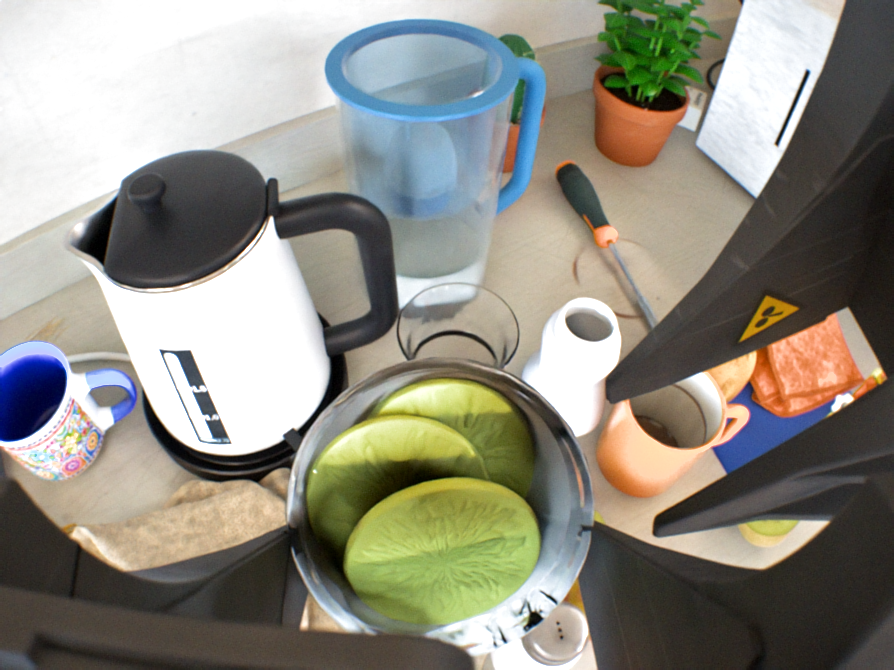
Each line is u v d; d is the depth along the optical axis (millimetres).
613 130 692
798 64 549
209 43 519
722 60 901
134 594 67
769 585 63
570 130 767
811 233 122
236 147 609
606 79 652
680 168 736
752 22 574
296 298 427
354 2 567
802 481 117
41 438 419
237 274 357
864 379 558
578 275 629
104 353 552
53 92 461
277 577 123
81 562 57
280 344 420
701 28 840
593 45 760
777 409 541
